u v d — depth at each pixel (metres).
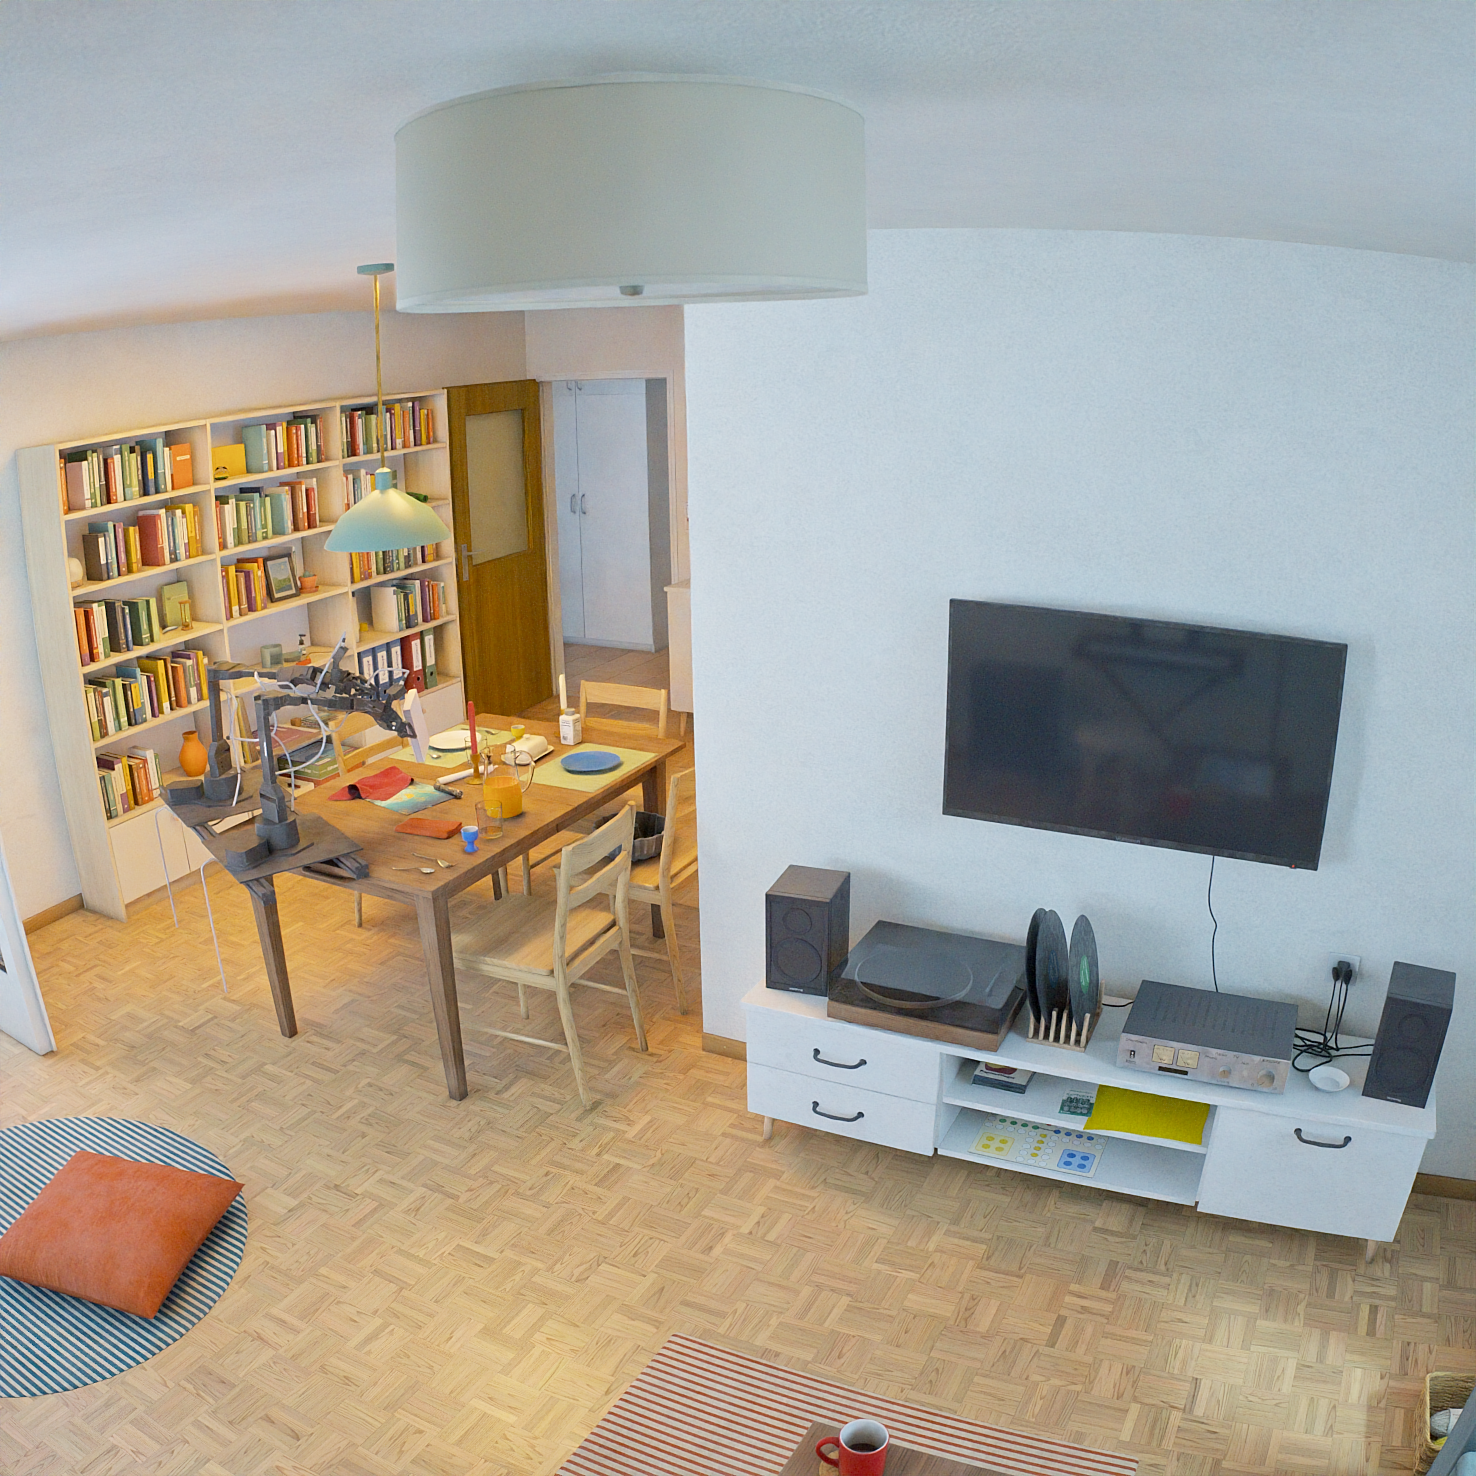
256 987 4.226
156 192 1.527
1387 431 2.449
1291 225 2.118
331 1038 3.913
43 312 3.141
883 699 3.240
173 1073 3.658
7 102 0.864
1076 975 2.903
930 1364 2.537
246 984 4.245
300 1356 2.523
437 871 3.369
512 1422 2.376
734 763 3.505
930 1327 2.655
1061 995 3.055
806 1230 3.022
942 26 0.948
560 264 1.030
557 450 8.577
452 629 6.479
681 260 1.034
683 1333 2.660
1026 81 1.150
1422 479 2.443
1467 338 2.287
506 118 0.995
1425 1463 1.951
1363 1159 2.563
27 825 4.524
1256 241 2.448
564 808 3.815
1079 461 2.814
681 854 4.201
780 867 3.542
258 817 3.414
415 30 0.905
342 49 0.935
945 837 3.279
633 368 6.828
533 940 3.606
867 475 3.069
